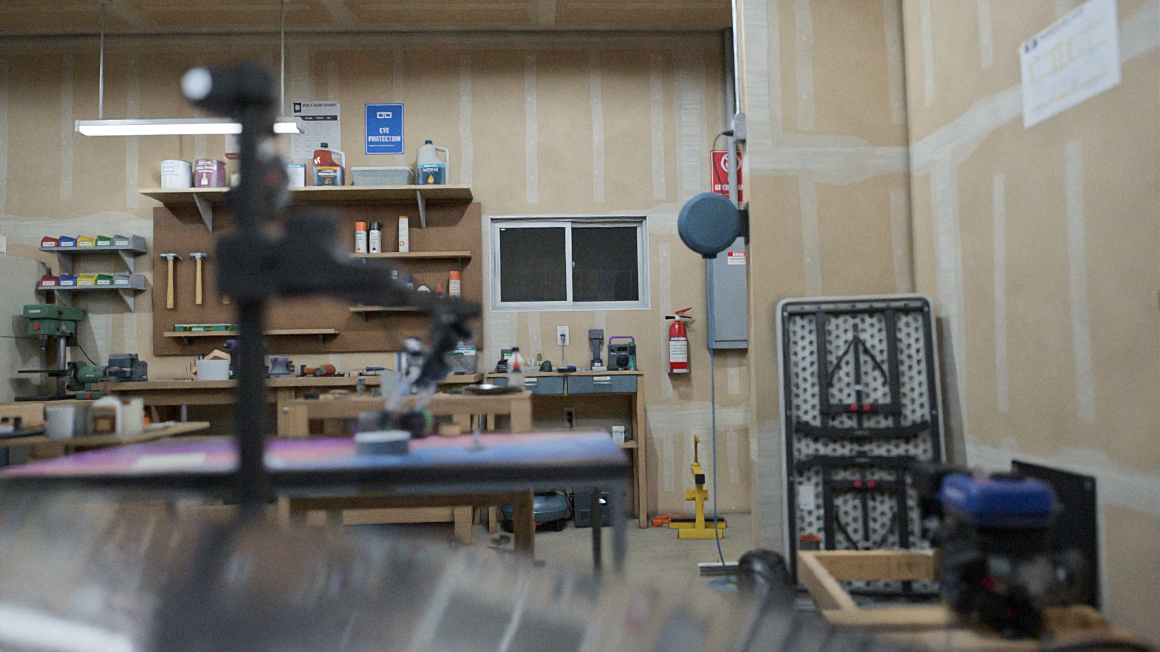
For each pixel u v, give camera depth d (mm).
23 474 1646
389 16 4403
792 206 3210
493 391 2625
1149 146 1939
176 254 4443
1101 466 2136
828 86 3237
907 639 444
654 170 4658
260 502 1056
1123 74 2020
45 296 4406
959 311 2875
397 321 4527
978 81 2710
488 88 4627
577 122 4646
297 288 1059
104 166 4498
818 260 3207
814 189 3217
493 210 4601
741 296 4547
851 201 3223
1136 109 1979
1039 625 1653
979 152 2717
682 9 4397
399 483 1676
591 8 4363
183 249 4481
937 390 2879
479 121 4617
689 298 4639
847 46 3248
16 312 4153
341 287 1059
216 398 3932
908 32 3222
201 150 4529
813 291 3201
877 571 2503
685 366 4516
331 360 4521
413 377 1806
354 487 1671
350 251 4528
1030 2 2404
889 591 2766
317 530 502
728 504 4604
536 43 4652
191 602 283
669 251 4644
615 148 4651
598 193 4636
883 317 3005
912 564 2495
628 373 4253
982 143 2696
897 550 2510
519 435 2314
